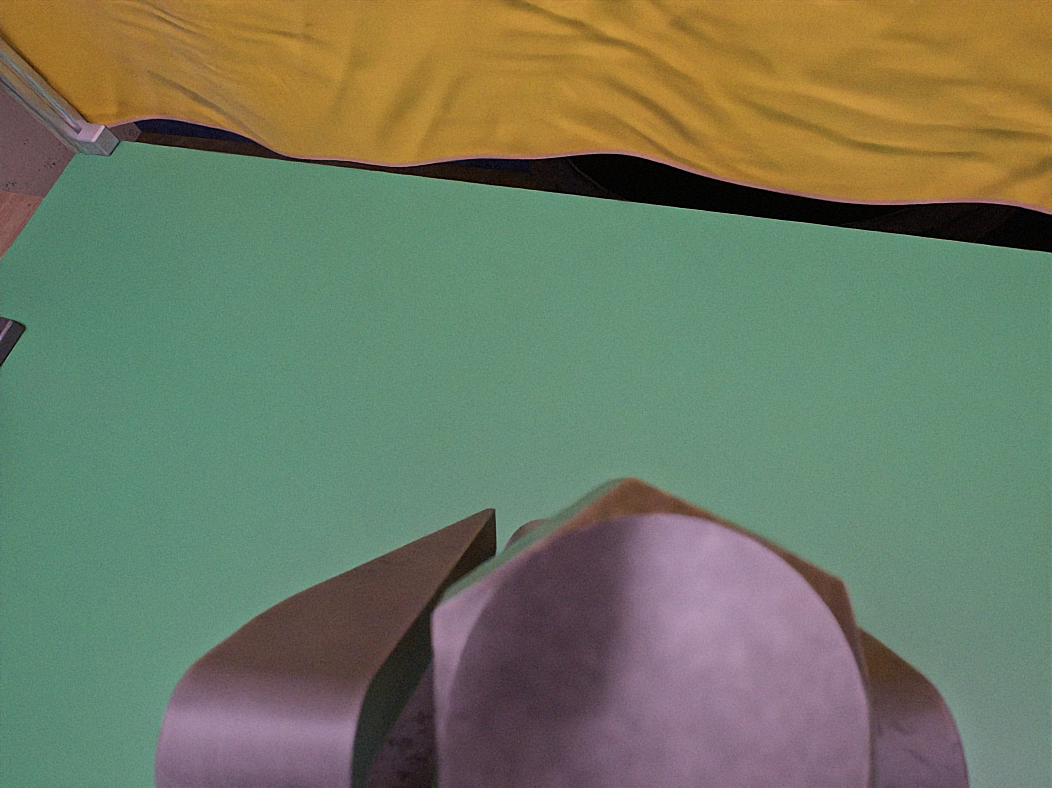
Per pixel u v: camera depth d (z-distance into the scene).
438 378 0.391
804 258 0.369
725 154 0.383
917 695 0.067
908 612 0.289
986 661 0.275
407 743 0.102
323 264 0.447
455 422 0.376
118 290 0.482
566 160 0.705
